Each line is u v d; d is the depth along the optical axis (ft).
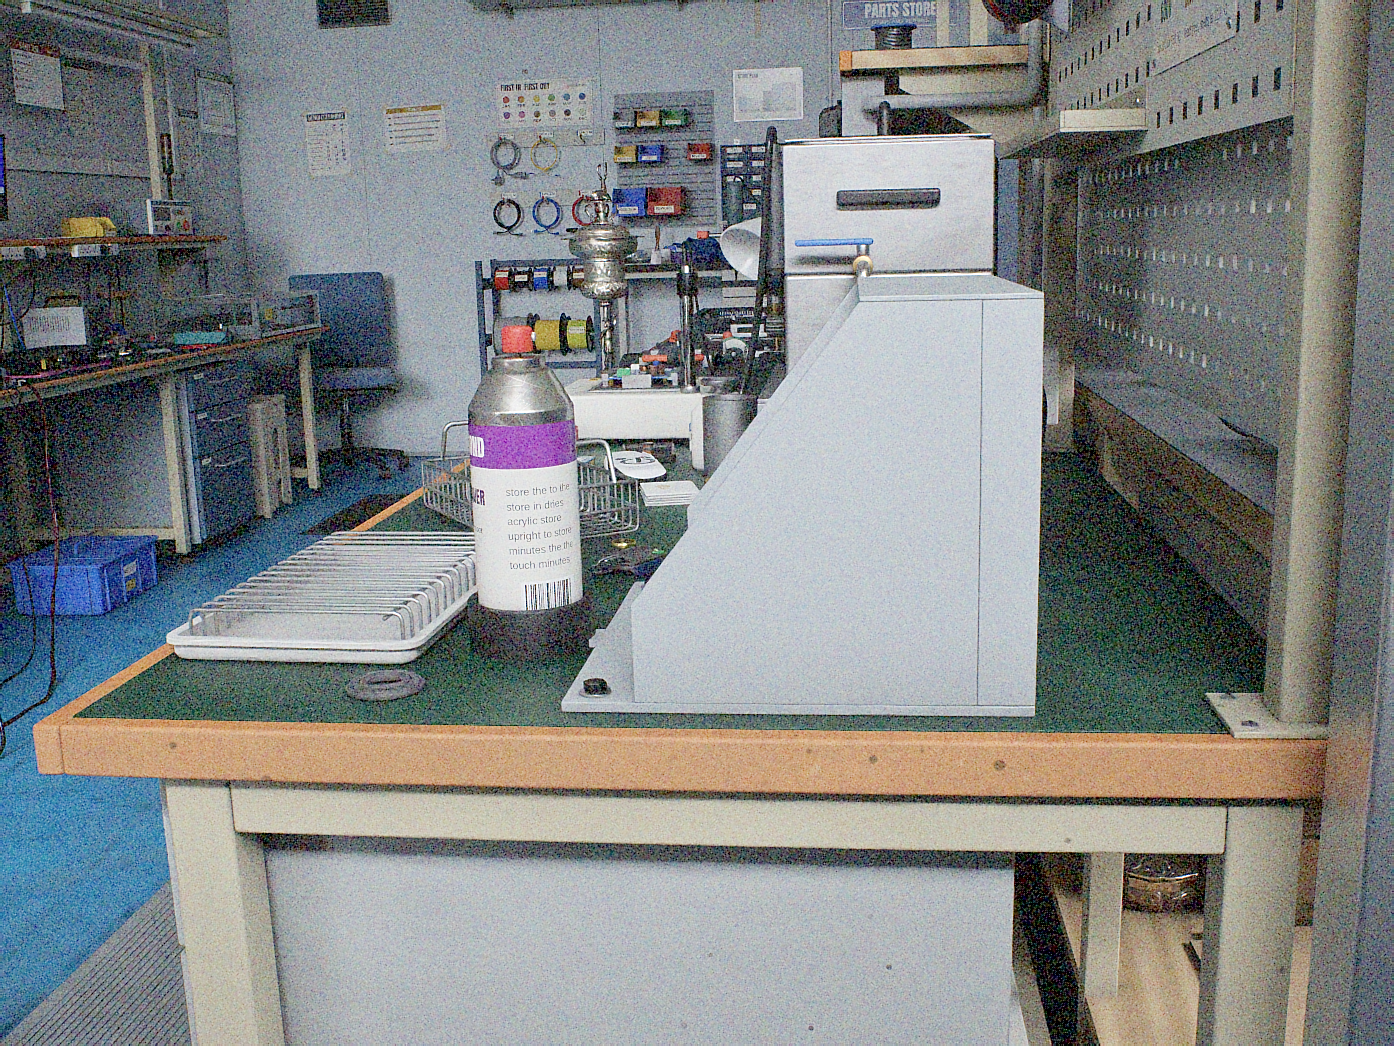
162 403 14.743
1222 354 3.239
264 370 22.137
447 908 2.651
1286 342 2.202
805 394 2.283
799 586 2.349
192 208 19.951
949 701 2.359
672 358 6.648
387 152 21.196
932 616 2.333
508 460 2.696
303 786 2.470
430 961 2.679
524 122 20.854
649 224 20.924
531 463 2.699
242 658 2.786
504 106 20.840
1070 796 2.252
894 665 2.358
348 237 21.540
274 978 2.675
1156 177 3.923
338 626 2.997
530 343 2.741
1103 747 2.226
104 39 17.501
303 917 2.692
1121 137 3.470
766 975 2.600
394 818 2.462
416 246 21.443
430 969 2.682
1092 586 3.176
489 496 2.727
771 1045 2.629
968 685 2.350
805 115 20.369
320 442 22.269
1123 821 2.305
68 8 14.808
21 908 7.199
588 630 2.820
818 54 20.172
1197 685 2.479
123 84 17.987
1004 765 2.251
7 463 15.488
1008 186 18.785
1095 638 2.780
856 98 4.973
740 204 9.384
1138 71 3.288
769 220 5.174
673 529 3.923
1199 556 5.804
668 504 4.268
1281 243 2.775
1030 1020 5.251
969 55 4.814
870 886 2.539
